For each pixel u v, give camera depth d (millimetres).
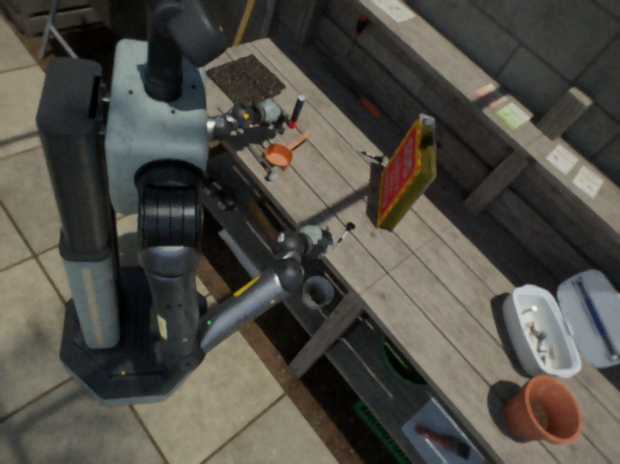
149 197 790
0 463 1617
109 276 1264
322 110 1830
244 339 2115
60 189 938
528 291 1487
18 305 1916
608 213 1301
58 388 1794
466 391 1333
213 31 733
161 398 1775
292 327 2220
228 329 1014
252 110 1461
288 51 1977
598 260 1567
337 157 1709
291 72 1905
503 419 1316
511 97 1494
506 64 1510
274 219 2135
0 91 2474
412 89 1815
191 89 914
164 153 824
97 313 1412
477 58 1572
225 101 1700
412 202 1458
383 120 1906
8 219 2103
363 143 1793
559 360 1439
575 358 1395
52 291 1986
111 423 1781
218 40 743
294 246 1069
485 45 1533
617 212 1316
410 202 1454
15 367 1790
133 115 836
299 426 1975
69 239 1094
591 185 1347
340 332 1634
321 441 1967
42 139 829
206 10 742
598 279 1392
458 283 1546
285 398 2022
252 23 2340
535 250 1702
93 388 1666
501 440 1281
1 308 1891
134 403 1778
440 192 1766
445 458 1754
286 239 1071
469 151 1727
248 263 2204
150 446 1776
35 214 2154
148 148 813
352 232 1534
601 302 1373
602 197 1335
